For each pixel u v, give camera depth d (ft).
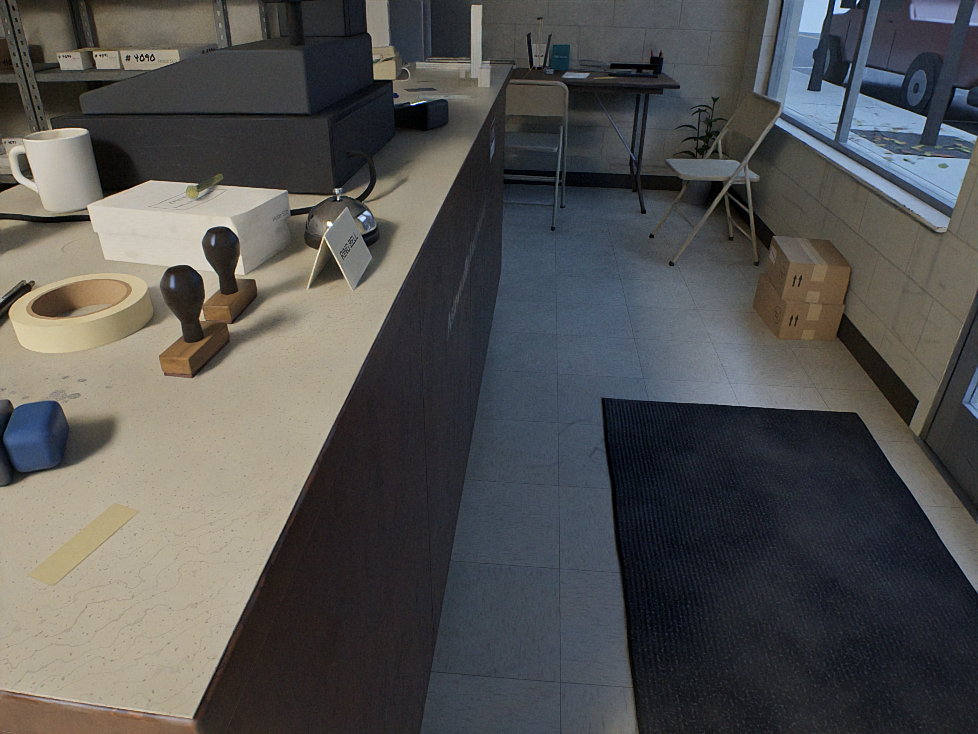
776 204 11.261
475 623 4.712
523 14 13.299
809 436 6.693
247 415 1.487
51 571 1.074
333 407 1.521
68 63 7.718
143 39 8.600
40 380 1.603
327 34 3.381
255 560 1.113
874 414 7.085
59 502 1.224
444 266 3.653
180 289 1.562
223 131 2.895
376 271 2.234
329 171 2.947
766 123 9.872
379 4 8.833
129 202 2.243
